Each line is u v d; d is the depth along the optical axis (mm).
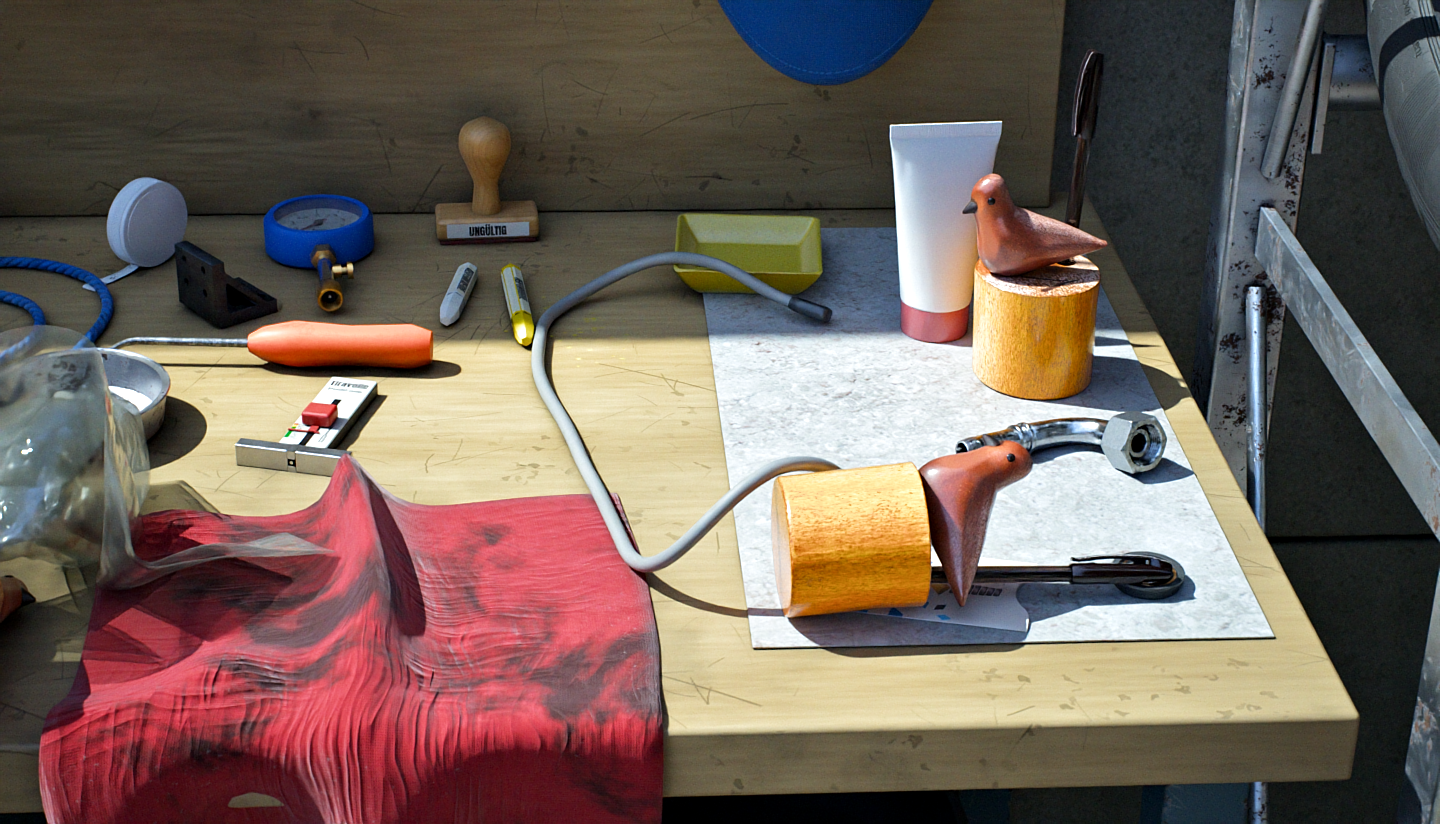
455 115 1510
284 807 1044
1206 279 1416
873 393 1322
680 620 1117
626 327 1394
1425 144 1208
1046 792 1868
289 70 1490
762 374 1340
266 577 1140
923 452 1262
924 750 1051
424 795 1019
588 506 1206
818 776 1053
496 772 1035
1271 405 1421
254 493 1215
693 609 1125
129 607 1116
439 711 1041
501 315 1406
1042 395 1315
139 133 1502
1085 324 1306
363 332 1330
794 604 1089
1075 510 1211
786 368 1347
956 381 1336
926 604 1126
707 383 1333
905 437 1277
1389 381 1168
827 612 1101
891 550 1081
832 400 1313
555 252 1488
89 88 1487
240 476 1231
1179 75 1614
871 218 1544
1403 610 1815
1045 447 1263
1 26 1466
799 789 1056
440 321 1389
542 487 1226
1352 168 1652
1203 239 1669
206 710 1028
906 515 1084
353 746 1014
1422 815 1072
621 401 1312
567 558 1161
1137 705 1061
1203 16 1597
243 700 1037
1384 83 1266
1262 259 1359
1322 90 1334
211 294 1373
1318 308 1260
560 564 1156
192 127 1503
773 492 1123
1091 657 1095
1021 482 1235
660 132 1524
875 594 1091
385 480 1229
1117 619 1121
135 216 1432
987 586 1141
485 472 1239
